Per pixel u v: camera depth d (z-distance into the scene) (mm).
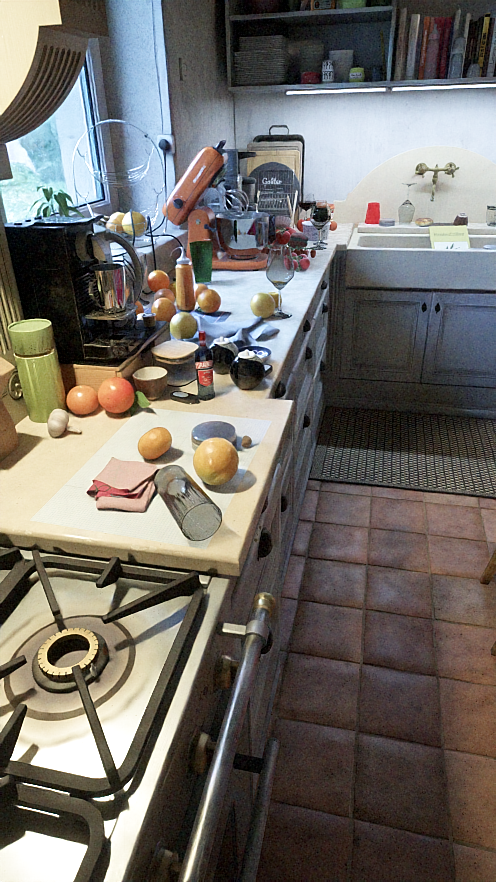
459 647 1786
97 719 602
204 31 2639
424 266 2793
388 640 1815
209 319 1804
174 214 2338
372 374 3145
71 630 739
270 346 1583
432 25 2640
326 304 2543
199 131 2689
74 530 888
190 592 796
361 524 2332
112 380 1191
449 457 2760
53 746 626
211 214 2378
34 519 914
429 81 2672
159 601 766
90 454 1089
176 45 2325
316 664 1740
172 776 629
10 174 1055
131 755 588
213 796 577
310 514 2396
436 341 2983
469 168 3089
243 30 2784
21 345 1123
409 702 1623
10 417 1091
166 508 932
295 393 1870
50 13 785
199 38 2582
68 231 1134
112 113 2409
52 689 679
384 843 1313
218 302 1826
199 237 2373
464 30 2630
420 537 2253
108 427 1184
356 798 1399
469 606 1933
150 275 1972
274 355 1522
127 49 2284
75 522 905
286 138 3229
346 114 3117
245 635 759
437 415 3147
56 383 1186
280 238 2807
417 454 2791
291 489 1985
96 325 1280
